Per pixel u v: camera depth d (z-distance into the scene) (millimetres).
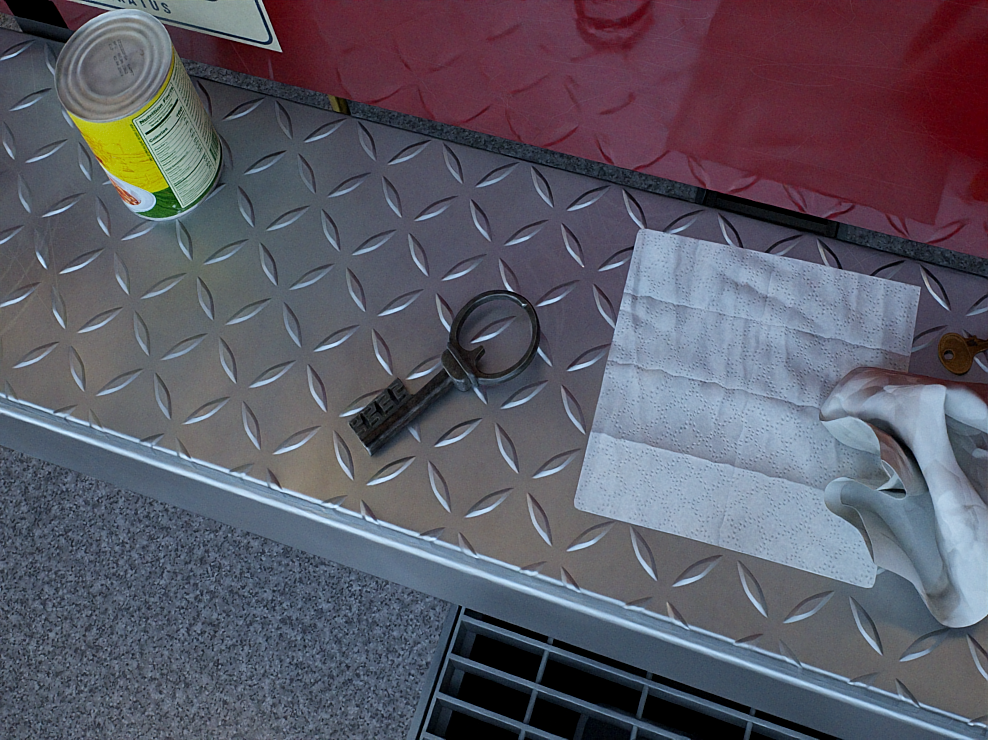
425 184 901
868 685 728
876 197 803
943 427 712
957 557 713
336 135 927
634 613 765
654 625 771
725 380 810
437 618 1317
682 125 814
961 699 719
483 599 834
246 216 908
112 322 885
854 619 744
